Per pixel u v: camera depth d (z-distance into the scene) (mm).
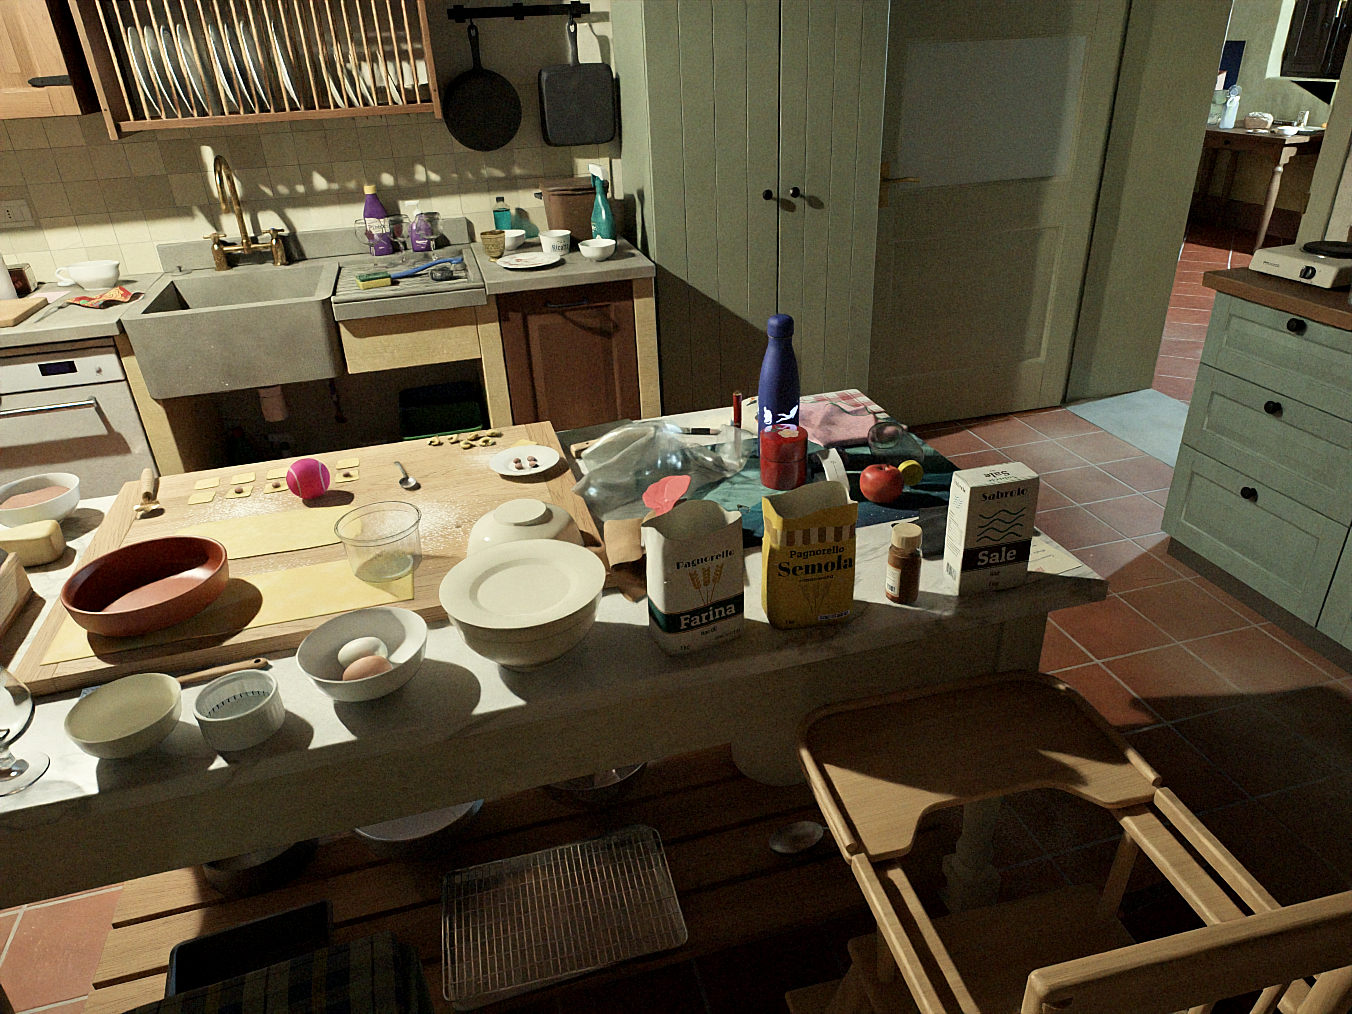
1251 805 1978
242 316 2573
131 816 1057
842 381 3394
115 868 1083
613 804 1799
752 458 1625
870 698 1161
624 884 1626
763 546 1152
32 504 1495
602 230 2953
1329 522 2282
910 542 1159
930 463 1577
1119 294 3880
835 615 1158
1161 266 3875
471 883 1642
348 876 1668
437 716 1043
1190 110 3587
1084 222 3629
